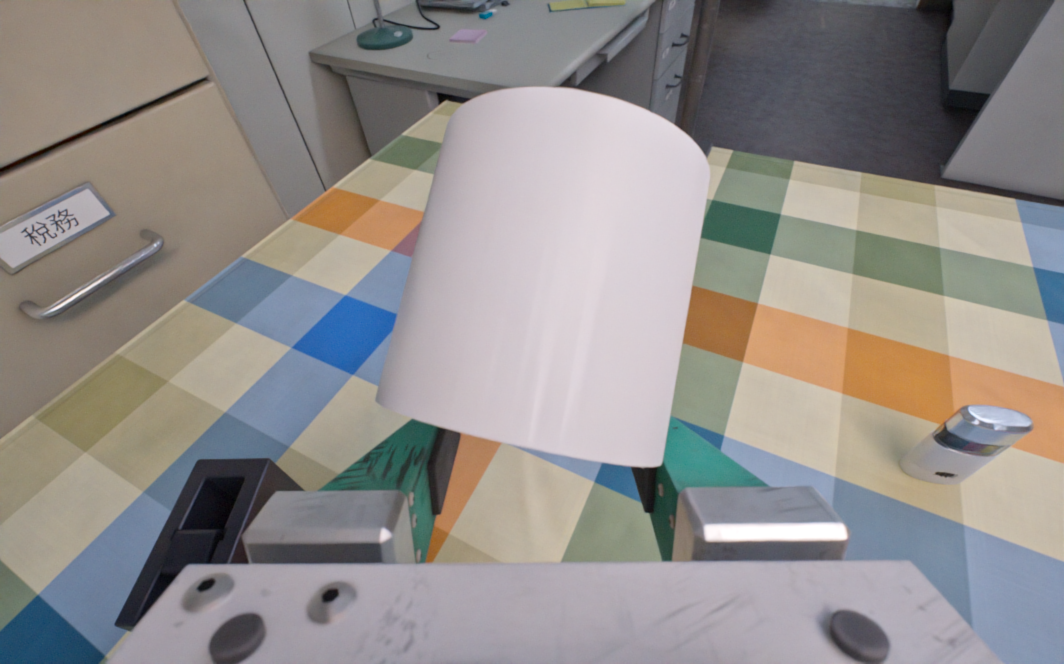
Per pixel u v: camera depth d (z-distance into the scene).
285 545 0.078
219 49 1.093
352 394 0.388
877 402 0.355
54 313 0.447
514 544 0.303
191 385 0.404
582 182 0.080
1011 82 1.680
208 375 0.410
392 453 0.106
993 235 0.470
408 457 0.104
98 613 0.291
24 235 0.438
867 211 0.506
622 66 1.878
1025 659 0.250
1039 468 0.316
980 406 0.271
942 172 1.970
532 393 0.074
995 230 0.474
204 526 0.277
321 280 0.484
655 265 0.083
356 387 0.392
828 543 0.077
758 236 0.489
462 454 0.347
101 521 0.329
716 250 0.479
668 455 0.103
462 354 0.077
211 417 0.381
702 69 0.513
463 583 0.067
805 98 2.510
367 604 0.065
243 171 0.599
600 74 1.942
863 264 0.453
